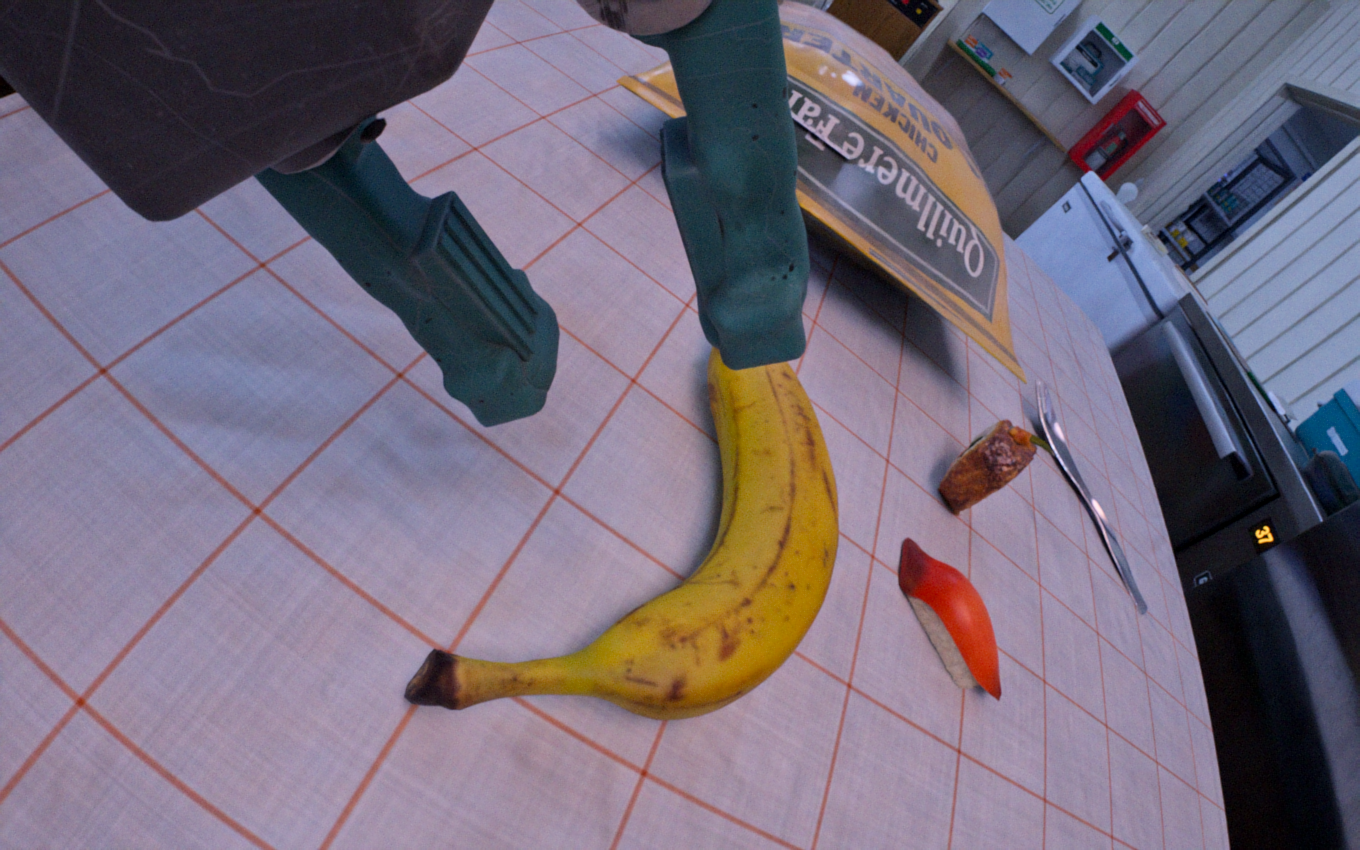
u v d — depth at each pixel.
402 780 0.118
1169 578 0.423
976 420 0.367
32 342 0.116
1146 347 1.311
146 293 0.142
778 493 0.184
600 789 0.141
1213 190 3.243
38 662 0.087
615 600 0.174
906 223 0.320
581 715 0.150
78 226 0.137
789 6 0.423
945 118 0.435
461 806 0.122
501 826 0.124
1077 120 3.487
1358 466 1.025
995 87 3.578
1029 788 0.216
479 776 0.128
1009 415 0.401
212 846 0.090
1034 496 0.356
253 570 0.125
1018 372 0.332
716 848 0.145
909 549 0.250
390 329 0.183
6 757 0.075
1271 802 0.382
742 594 0.158
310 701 0.117
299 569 0.132
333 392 0.161
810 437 0.204
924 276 0.321
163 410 0.130
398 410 0.170
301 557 0.133
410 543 0.151
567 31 0.380
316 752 0.112
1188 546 0.907
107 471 0.115
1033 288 0.645
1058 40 3.257
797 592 0.166
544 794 0.133
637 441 0.213
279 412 0.149
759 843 0.152
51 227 0.131
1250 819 0.388
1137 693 0.302
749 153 0.081
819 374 0.298
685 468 0.218
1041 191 3.841
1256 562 0.552
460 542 0.159
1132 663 0.317
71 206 0.138
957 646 0.223
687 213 0.088
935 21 5.243
